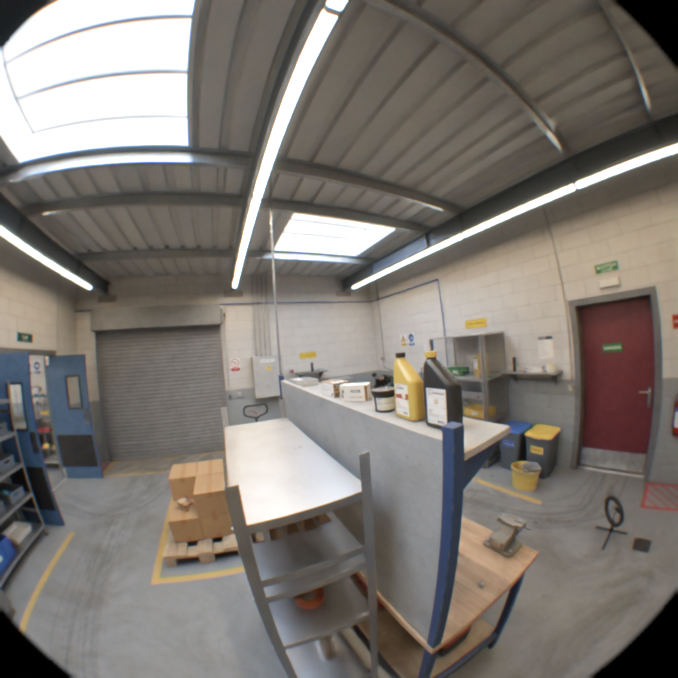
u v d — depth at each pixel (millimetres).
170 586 1323
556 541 1343
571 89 946
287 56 952
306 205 2803
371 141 1855
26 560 772
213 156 1758
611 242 1861
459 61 1050
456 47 859
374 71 1176
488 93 1243
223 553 1858
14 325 1931
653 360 1558
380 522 760
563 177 1743
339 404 1016
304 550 719
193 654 729
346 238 4725
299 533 815
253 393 5074
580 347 2363
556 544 1310
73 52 568
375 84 1281
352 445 929
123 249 3096
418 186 2561
